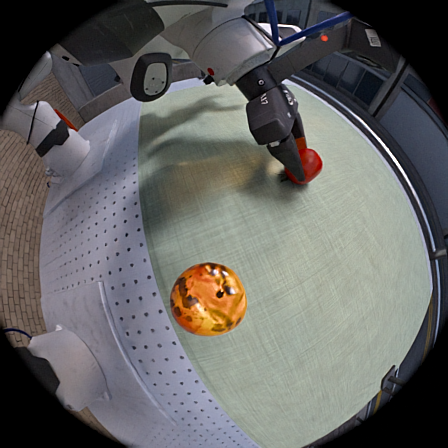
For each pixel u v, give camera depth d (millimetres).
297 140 181
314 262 168
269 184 212
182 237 183
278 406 79
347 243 175
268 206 198
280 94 98
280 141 125
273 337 134
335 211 196
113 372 91
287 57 62
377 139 334
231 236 183
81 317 121
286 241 180
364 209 198
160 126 282
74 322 114
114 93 1099
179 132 266
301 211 195
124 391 76
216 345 132
